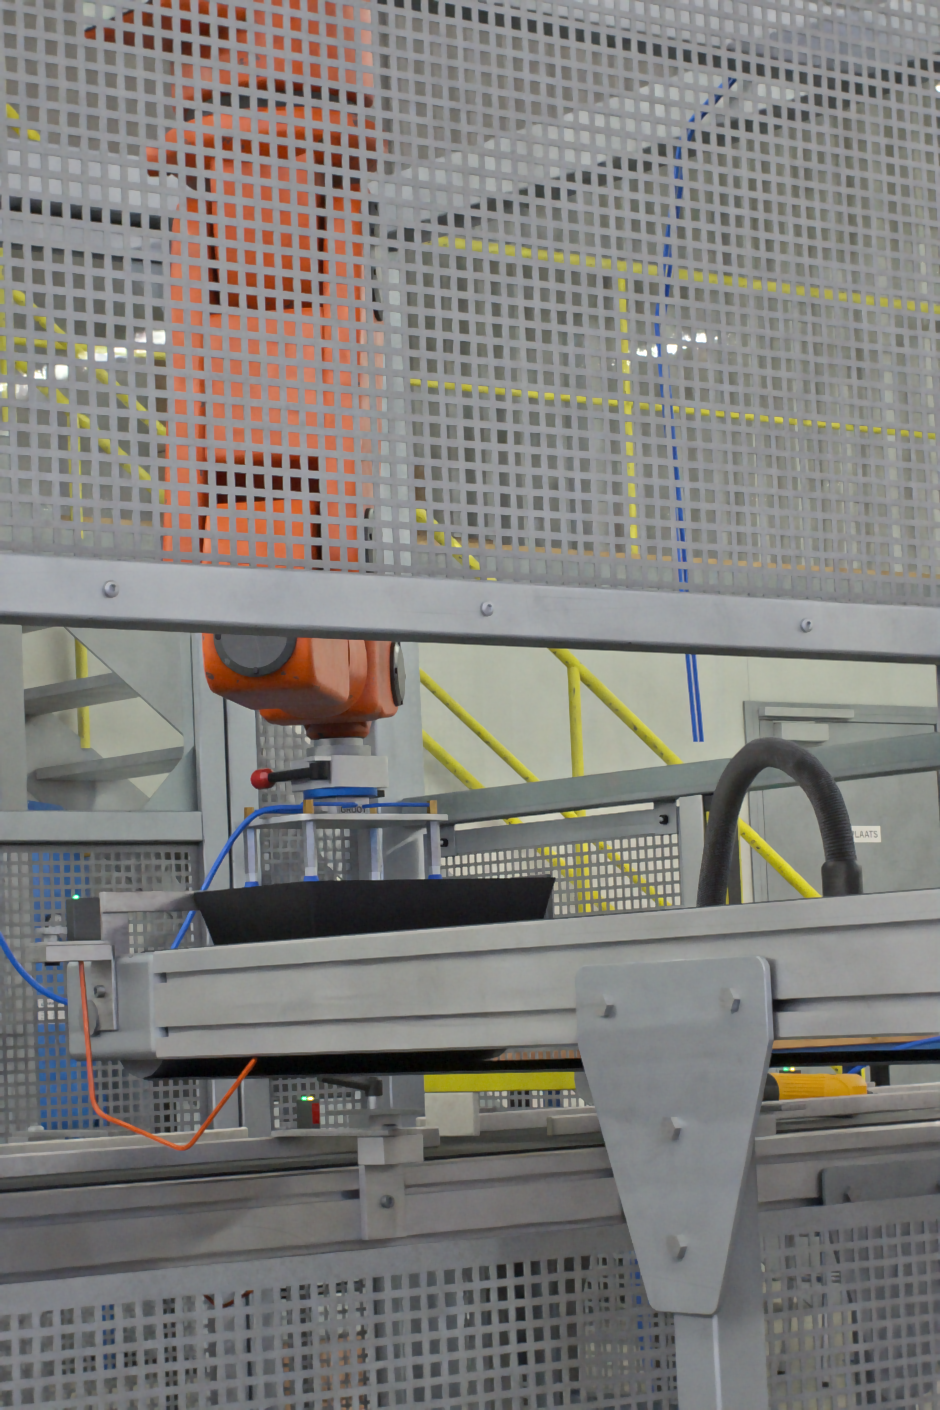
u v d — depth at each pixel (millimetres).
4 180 2168
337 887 2595
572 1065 2385
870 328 2652
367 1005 2356
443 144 2399
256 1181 2700
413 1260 2288
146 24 3094
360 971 2364
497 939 2238
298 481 3078
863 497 2629
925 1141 3175
